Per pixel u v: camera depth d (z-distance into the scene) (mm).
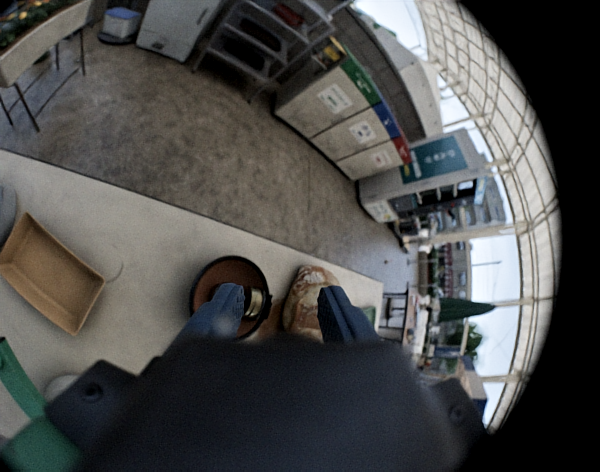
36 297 174
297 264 470
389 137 1326
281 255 444
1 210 133
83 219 241
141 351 262
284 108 1435
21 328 155
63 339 196
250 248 400
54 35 265
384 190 1929
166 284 303
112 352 236
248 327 314
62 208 222
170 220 319
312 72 1151
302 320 368
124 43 848
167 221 316
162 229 310
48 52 493
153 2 550
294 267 463
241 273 337
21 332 153
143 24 720
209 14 696
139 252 286
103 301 244
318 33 1039
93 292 228
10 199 155
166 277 304
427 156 1417
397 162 1577
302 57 1365
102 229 257
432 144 1345
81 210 240
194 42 940
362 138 1483
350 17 744
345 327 51
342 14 747
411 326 1519
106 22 621
